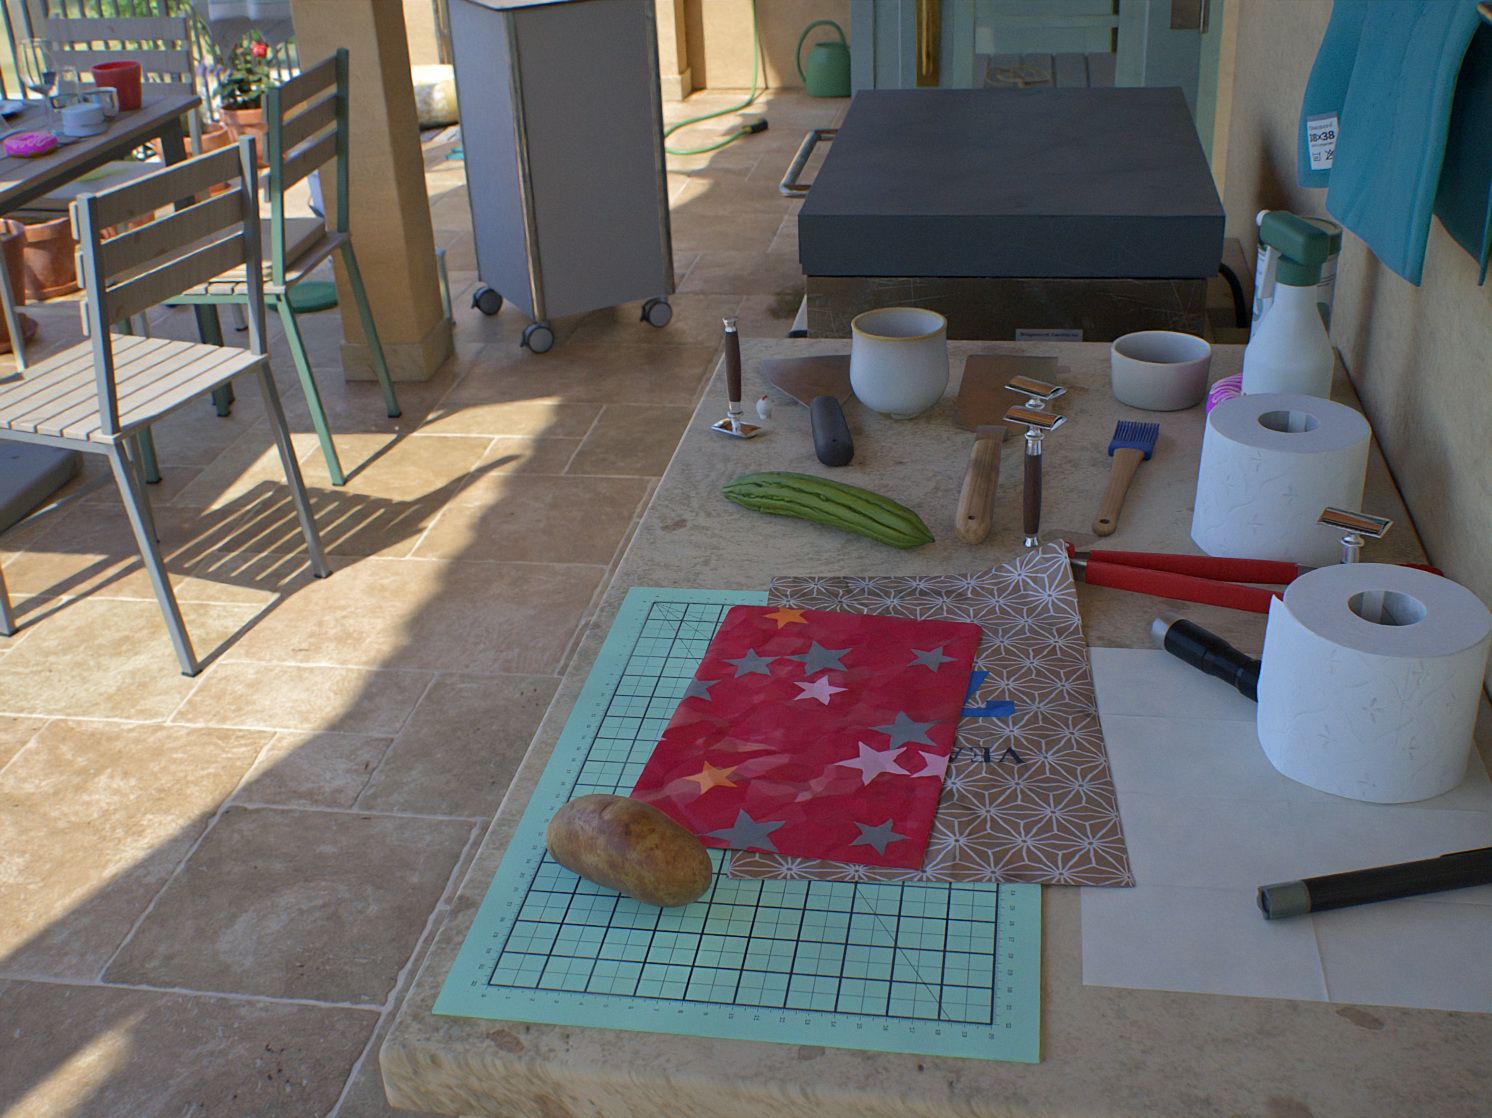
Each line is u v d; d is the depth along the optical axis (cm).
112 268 265.8
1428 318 124.9
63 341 460.6
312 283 488.2
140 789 261.7
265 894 236.6
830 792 97.6
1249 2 236.8
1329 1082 76.2
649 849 85.8
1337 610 95.4
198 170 278.3
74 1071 206.5
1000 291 175.5
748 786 98.6
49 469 364.1
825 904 88.9
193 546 339.6
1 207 316.0
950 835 93.6
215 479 369.7
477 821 250.3
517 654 294.4
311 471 371.2
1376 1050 77.8
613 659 113.0
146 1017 214.8
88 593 322.9
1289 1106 75.0
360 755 267.6
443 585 319.2
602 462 368.1
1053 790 97.0
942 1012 81.2
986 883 89.9
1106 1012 81.0
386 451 379.5
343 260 407.8
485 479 362.8
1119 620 115.1
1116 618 115.3
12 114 375.4
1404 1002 80.5
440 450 378.5
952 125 208.1
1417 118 103.1
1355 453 116.4
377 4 380.6
